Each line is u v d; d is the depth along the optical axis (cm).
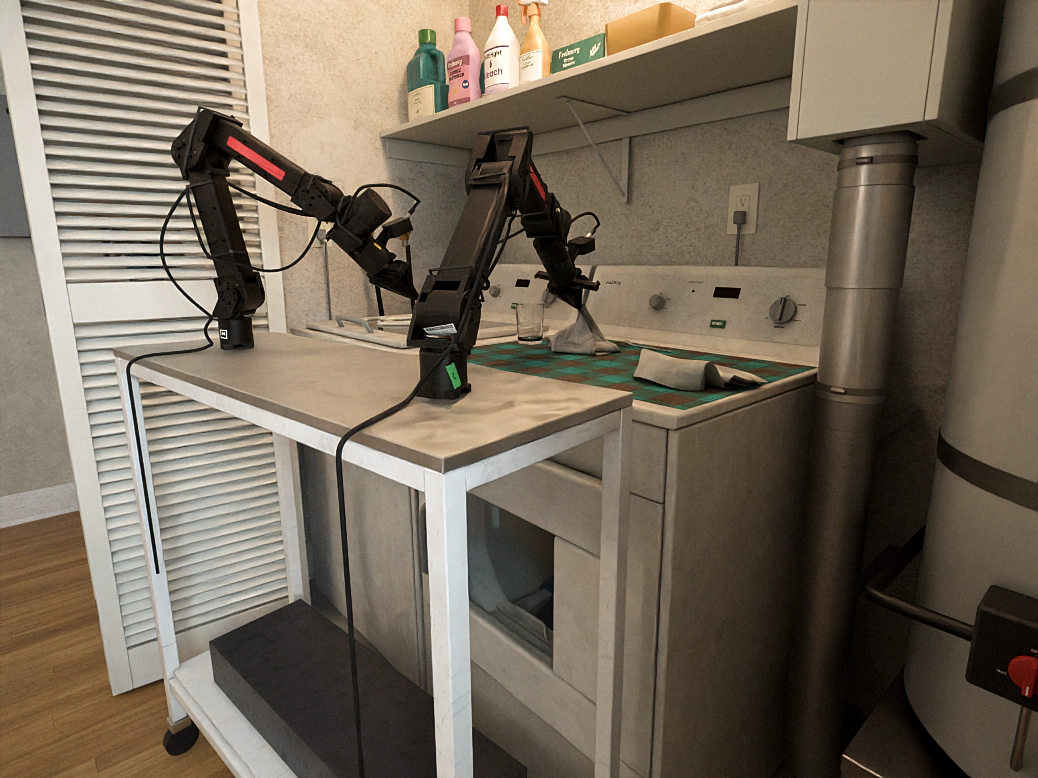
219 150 109.8
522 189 87.8
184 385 92.4
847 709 123.5
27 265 241.6
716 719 101.0
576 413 66.6
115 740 138.2
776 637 113.8
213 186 107.3
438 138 203.5
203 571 158.0
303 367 94.2
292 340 124.9
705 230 157.6
